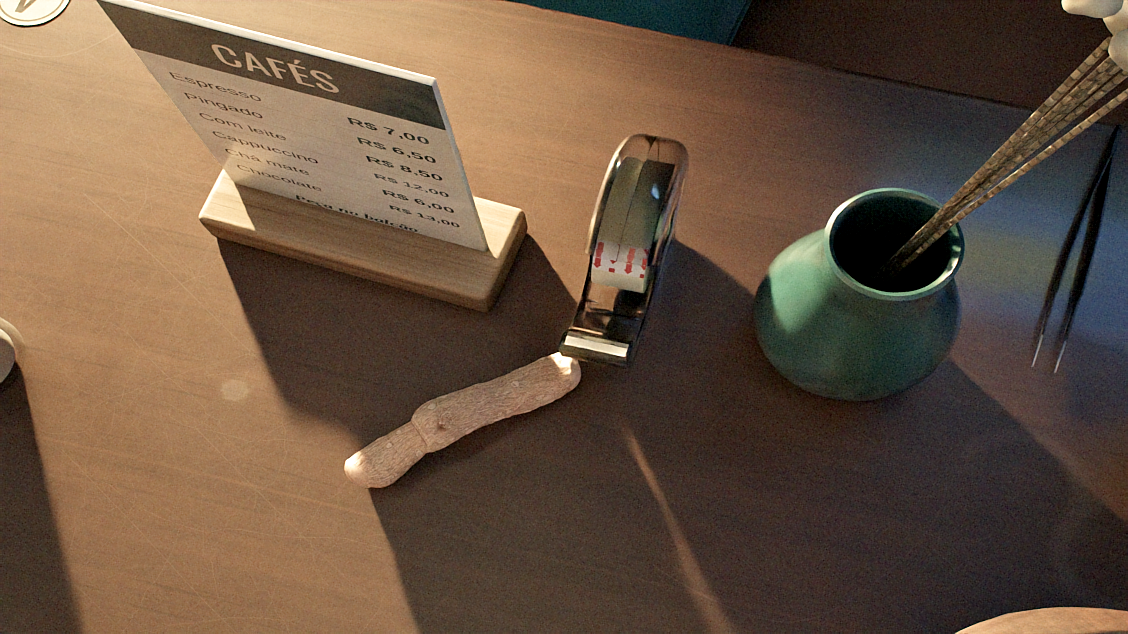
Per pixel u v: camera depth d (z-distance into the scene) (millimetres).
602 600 535
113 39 623
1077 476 539
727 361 561
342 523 550
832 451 548
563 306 572
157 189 599
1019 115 587
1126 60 294
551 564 540
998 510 537
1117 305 559
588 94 601
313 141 492
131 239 593
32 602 547
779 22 935
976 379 553
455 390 564
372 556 545
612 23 612
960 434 547
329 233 564
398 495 552
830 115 592
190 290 584
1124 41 294
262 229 567
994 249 569
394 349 571
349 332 574
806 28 932
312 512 552
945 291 487
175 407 569
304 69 429
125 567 549
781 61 601
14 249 594
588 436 555
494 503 549
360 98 438
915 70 918
